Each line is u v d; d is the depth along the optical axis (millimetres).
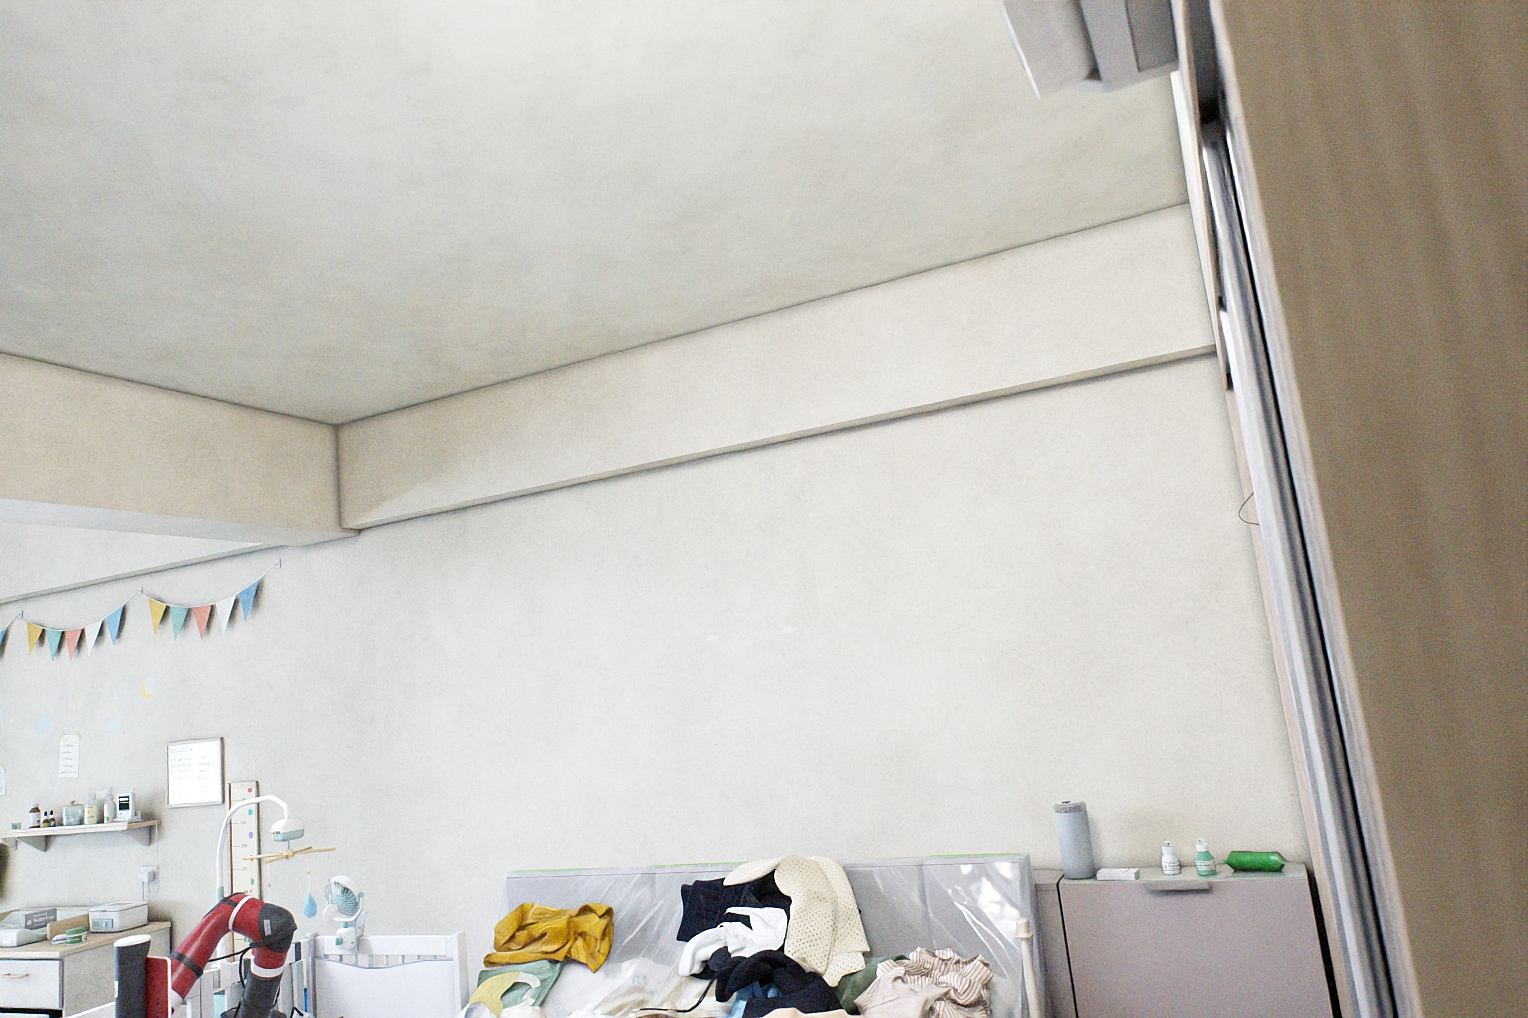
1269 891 2874
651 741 3955
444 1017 3539
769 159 2698
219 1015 3537
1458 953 512
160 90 2139
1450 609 528
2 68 2018
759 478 3887
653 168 2679
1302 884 2843
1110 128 2731
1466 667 523
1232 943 2897
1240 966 2883
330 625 4692
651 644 4001
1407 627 535
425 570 4499
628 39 2140
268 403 4238
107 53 2008
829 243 3266
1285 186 582
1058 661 3373
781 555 3816
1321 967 2804
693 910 3358
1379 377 553
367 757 4520
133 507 3735
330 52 2078
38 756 5434
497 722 4258
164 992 2667
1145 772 3231
